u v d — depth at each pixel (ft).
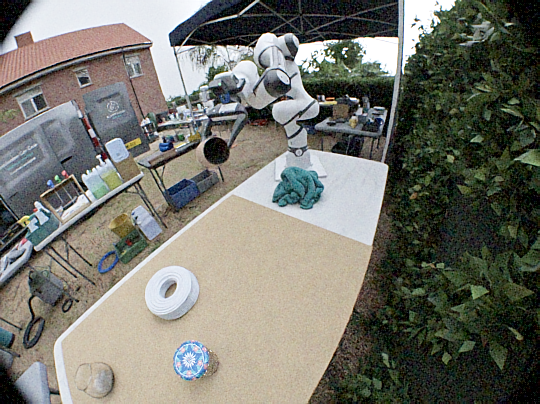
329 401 1.969
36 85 10.213
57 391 0.740
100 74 17.180
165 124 15.722
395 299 2.002
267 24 8.436
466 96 0.808
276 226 2.214
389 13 5.044
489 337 0.353
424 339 1.080
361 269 1.570
